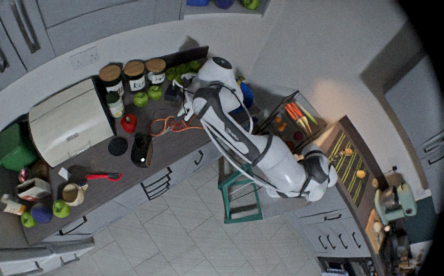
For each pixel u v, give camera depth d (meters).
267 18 1.123
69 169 0.682
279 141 0.474
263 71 1.682
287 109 1.394
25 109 0.596
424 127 0.410
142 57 0.881
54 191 0.624
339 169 0.972
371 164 1.045
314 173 0.459
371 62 0.730
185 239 1.463
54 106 0.602
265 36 1.355
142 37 0.761
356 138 1.111
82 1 0.258
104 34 0.375
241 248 1.499
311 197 0.546
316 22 0.927
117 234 1.368
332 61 1.014
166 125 0.868
